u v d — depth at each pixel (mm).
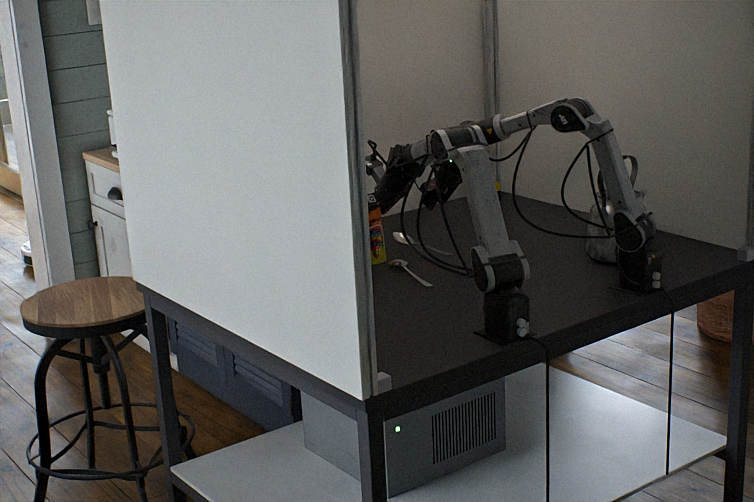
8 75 3999
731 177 2605
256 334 2211
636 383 3637
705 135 2638
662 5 2653
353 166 1832
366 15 2885
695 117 2649
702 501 2922
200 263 2341
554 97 3005
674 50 2654
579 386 3100
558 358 3863
